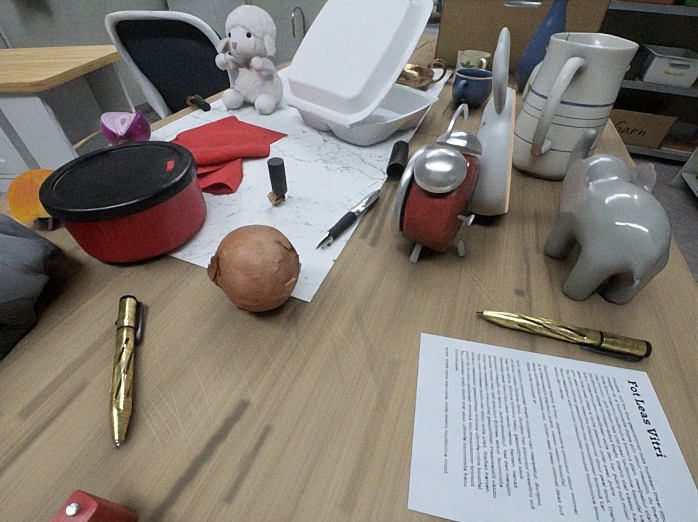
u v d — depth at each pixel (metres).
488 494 0.191
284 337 0.273
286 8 3.097
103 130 0.490
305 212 0.403
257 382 0.244
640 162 2.422
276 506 0.188
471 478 0.198
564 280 0.319
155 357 0.259
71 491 0.192
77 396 0.235
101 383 0.243
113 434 0.207
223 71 1.065
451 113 0.654
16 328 0.272
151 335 0.274
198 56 1.040
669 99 2.455
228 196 0.430
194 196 0.348
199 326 0.281
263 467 0.203
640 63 2.089
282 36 3.285
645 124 2.296
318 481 0.198
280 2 3.081
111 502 0.175
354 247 0.356
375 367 0.253
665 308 0.292
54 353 0.261
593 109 0.390
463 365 0.253
